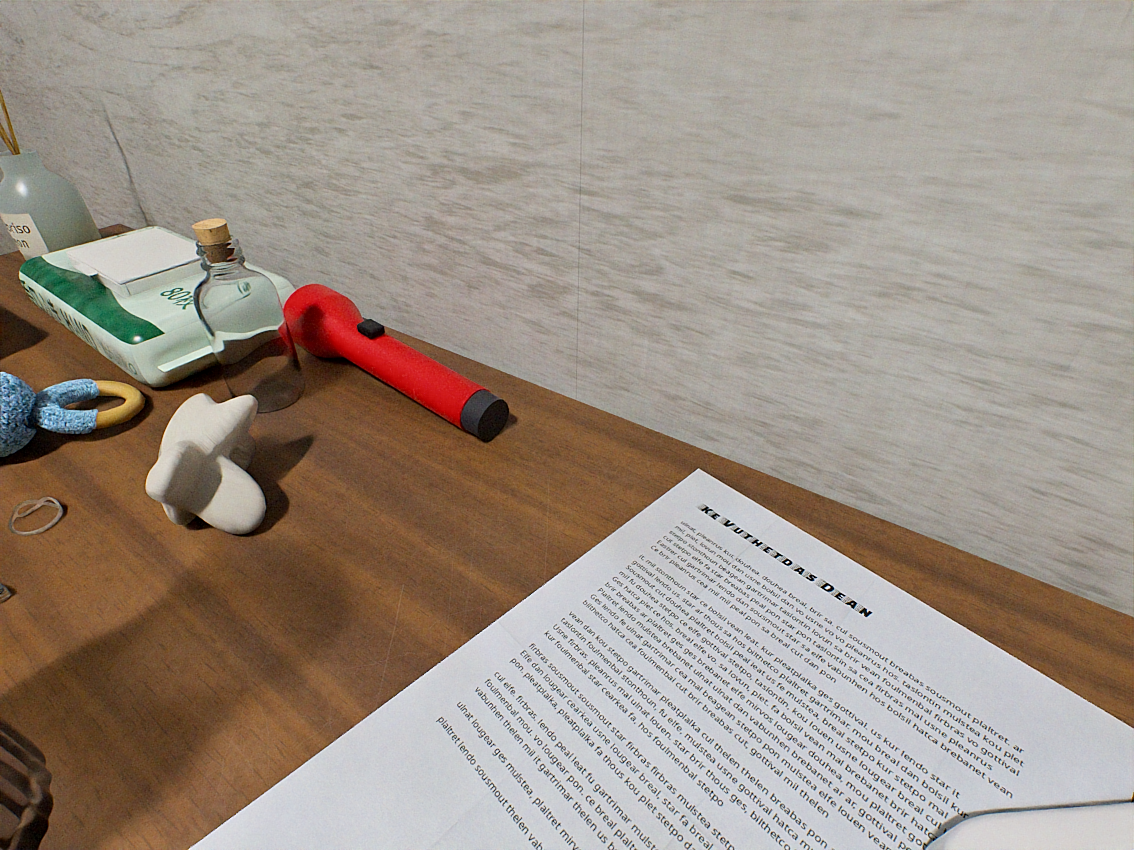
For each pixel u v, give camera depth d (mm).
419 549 243
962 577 231
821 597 223
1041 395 207
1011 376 210
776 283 243
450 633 211
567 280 306
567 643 208
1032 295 194
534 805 166
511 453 293
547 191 285
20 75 577
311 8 312
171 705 189
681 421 310
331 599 223
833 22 188
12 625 212
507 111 275
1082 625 212
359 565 236
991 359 211
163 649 205
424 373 306
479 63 271
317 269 439
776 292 245
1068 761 174
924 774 172
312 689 194
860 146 201
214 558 239
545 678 197
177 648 206
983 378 215
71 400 313
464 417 291
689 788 169
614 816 164
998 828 140
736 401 284
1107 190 170
